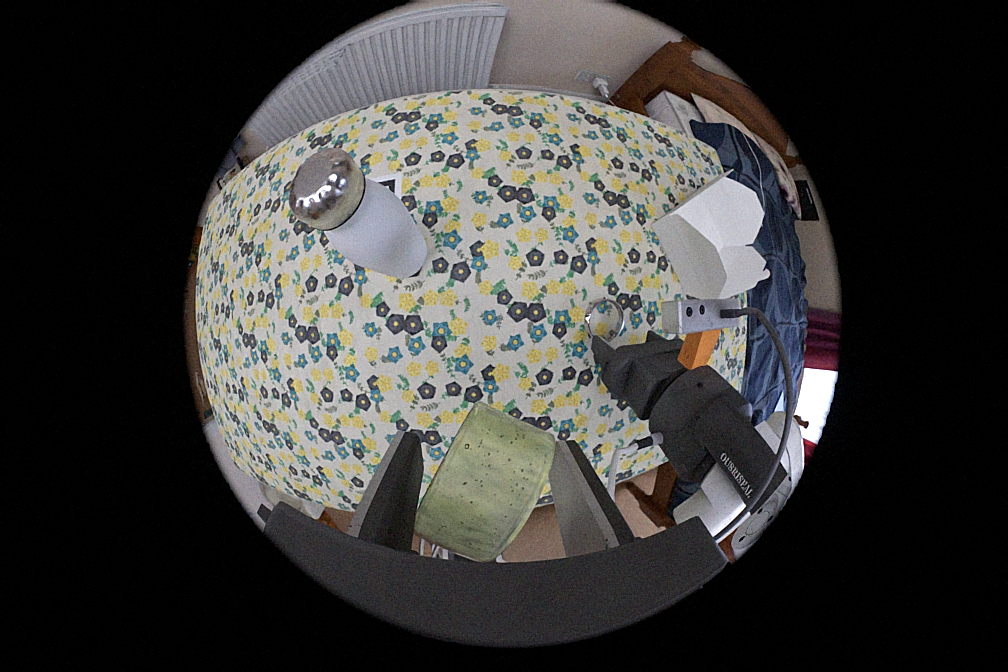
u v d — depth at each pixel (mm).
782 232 778
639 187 409
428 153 343
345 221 128
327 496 336
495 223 369
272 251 300
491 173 363
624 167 402
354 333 342
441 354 367
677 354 253
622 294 412
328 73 351
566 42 549
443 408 372
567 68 736
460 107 344
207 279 244
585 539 53
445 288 363
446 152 348
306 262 319
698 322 173
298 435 324
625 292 412
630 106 818
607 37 469
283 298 312
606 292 406
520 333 385
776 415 109
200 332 239
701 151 444
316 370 331
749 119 537
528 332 387
